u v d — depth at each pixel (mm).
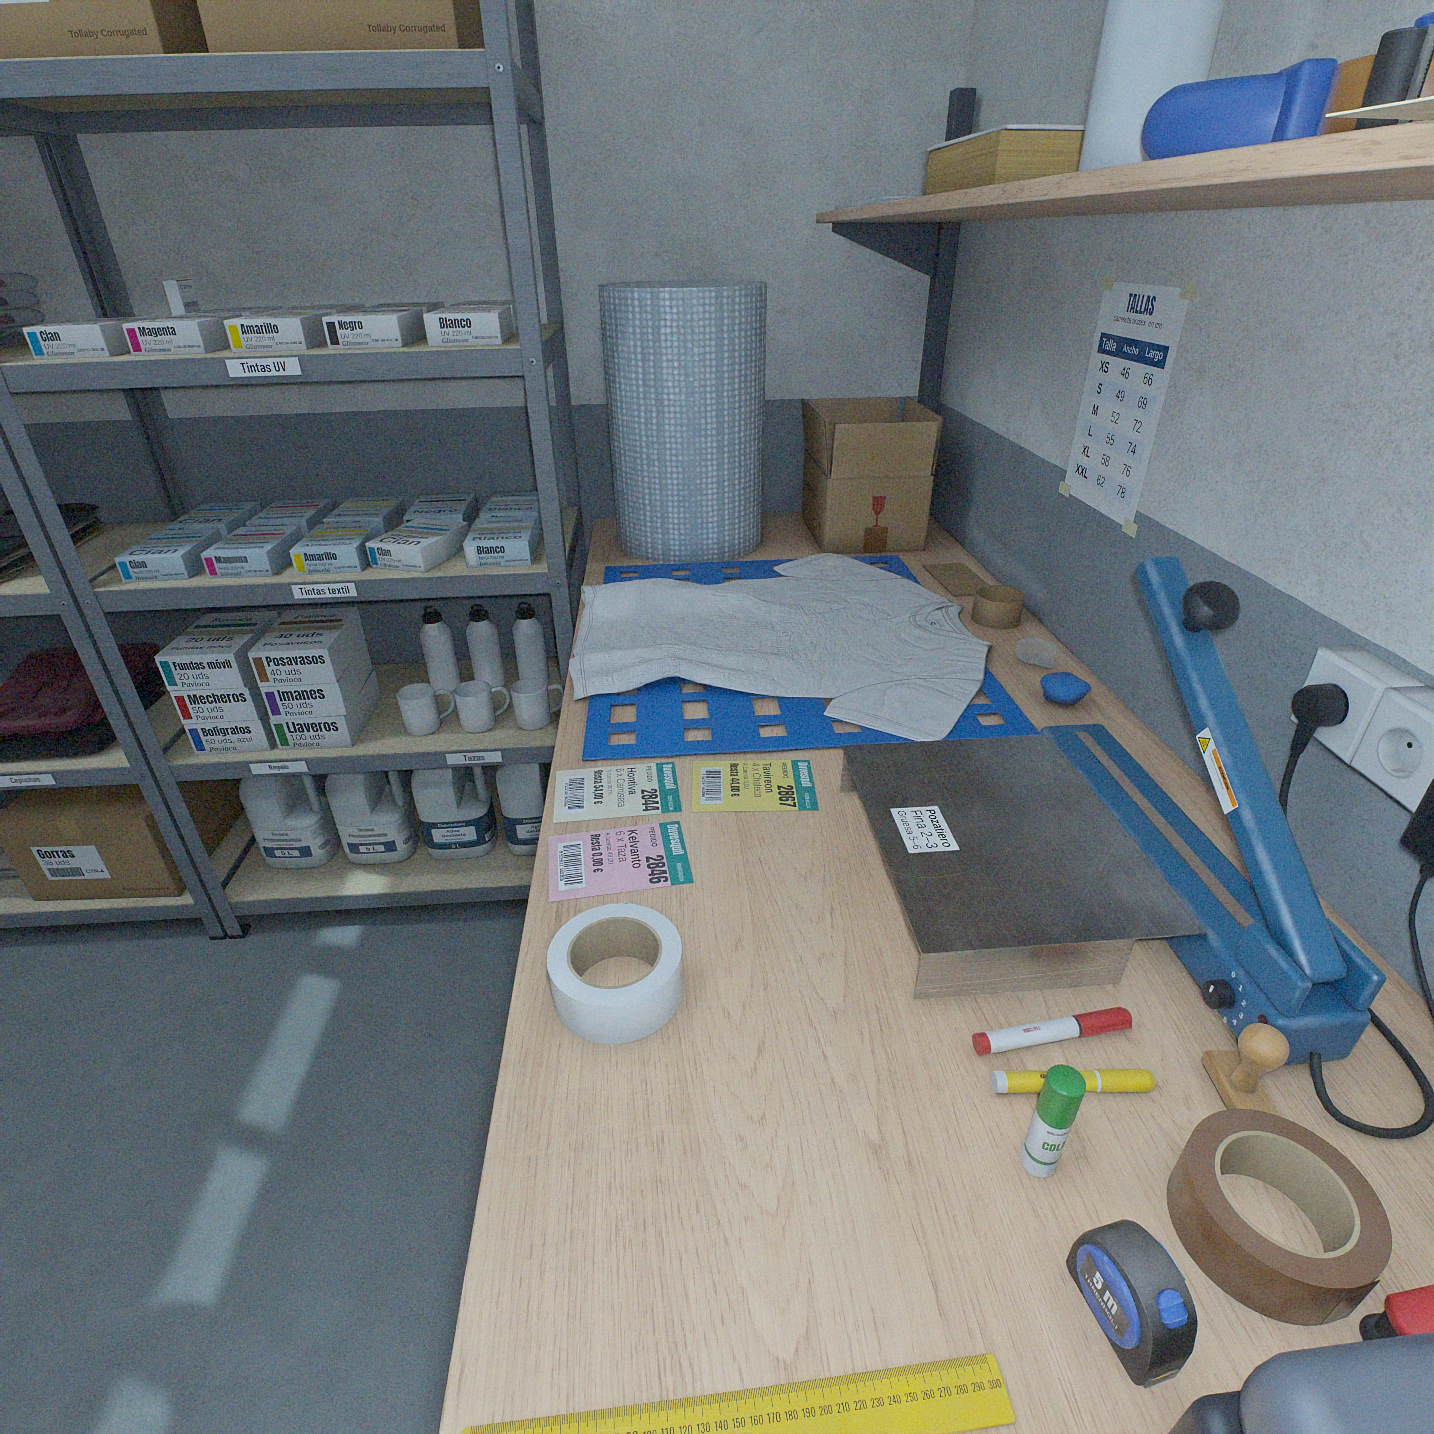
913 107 1586
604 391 1817
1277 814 656
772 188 1640
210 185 1560
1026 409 1396
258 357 1326
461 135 1553
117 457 1805
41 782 1705
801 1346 478
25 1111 1577
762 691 1148
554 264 1674
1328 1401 331
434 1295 1297
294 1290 1303
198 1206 1419
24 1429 1139
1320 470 779
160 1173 1471
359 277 1663
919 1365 466
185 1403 1170
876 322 1786
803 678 1184
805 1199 553
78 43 1123
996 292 1489
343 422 1807
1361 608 741
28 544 1449
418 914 2045
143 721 1651
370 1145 1518
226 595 1531
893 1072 637
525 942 761
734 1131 597
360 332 1348
